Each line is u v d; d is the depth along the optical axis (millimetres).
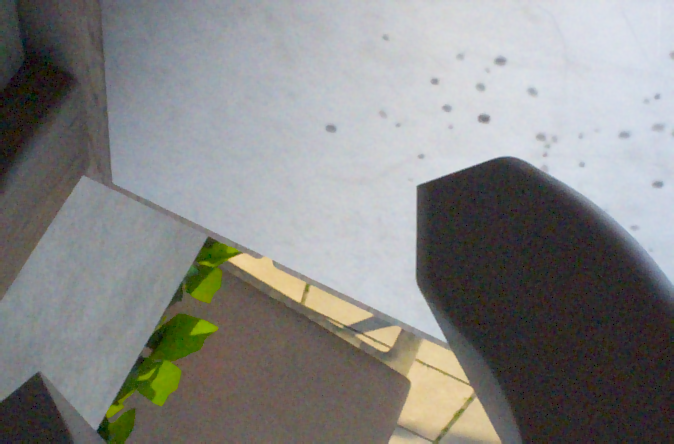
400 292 383
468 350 109
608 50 242
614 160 274
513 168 131
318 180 344
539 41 250
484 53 262
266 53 300
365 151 319
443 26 260
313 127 321
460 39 261
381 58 281
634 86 248
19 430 132
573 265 107
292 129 326
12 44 340
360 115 306
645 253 108
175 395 1742
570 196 120
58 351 721
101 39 332
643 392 89
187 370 1763
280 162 345
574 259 108
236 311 1829
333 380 1845
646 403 88
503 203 124
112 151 388
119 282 800
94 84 357
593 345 96
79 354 779
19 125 347
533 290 107
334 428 1815
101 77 351
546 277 108
